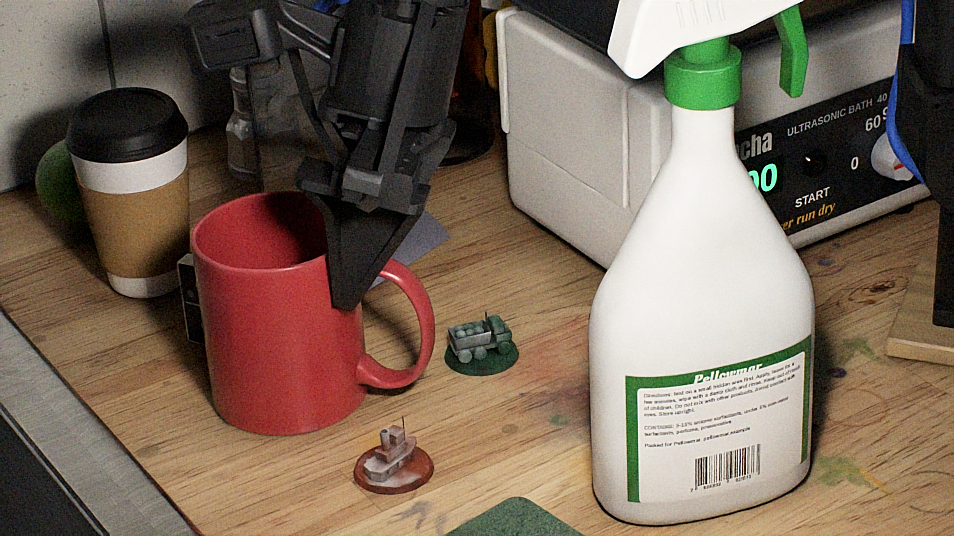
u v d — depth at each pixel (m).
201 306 1.040
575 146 1.133
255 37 0.976
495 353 1.102
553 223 1.180
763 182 1.117
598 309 0.932
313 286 1.013
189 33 0.979
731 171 0.900
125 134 1.114
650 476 0.954
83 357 1.124
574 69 1.108
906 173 1.153
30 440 1.057
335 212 0.983
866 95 1.134
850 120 1.135
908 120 1.048
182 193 1.149
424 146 1.006
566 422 1.050
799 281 0.935
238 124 1.276
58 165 1.216
